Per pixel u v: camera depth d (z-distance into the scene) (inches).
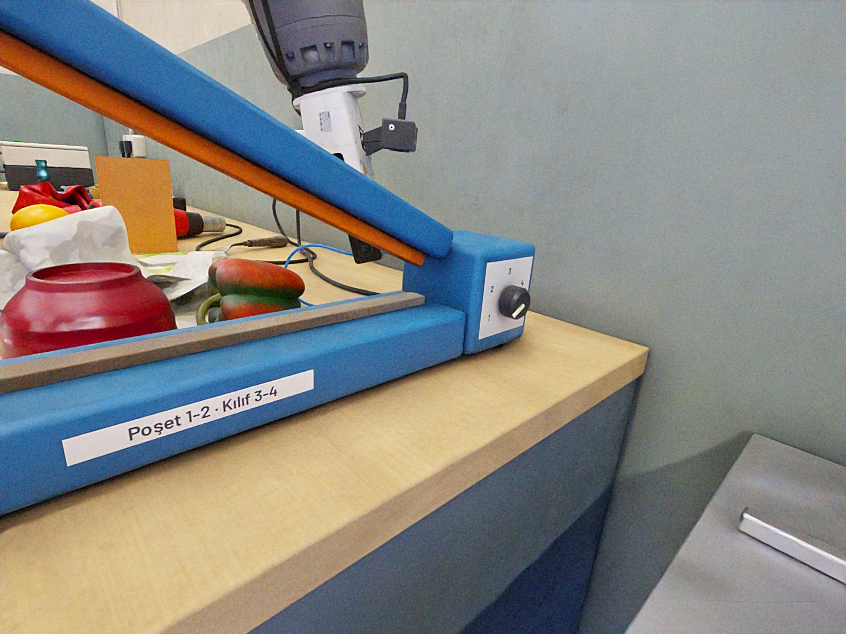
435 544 11.41
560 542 18.12
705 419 17.79
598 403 16.81
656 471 19.58
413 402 13.03
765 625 9.16
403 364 13.72
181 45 51.68
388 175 29.20
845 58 13.35
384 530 9.44
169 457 9.98
